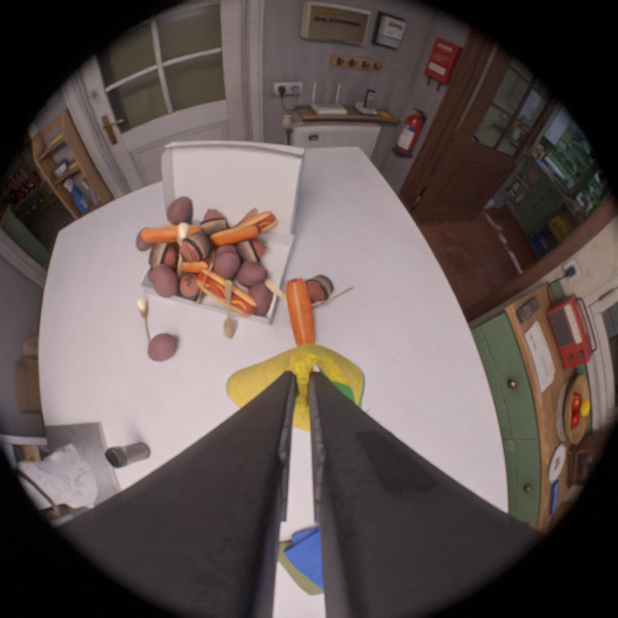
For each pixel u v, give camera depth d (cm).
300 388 8.4
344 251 61.9
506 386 66.0
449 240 184.1
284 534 36.7
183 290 48.5
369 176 74.8
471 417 48.4
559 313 53.3
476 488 40.9
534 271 73.9
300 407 8.7
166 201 50.1
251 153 43.9
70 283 52.5
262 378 14.6
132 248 58.1
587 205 105.5
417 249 64.6
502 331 66.1
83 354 46.0
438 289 60.5
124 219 61.9
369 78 89.7
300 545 33.0
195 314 52.9
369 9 41.8
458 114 83.1
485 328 74.4
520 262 189.7
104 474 34.7
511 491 55.6
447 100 78.1
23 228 100.6
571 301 46.9
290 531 37.2
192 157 45.1
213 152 44.1
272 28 52.3
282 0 35.6
